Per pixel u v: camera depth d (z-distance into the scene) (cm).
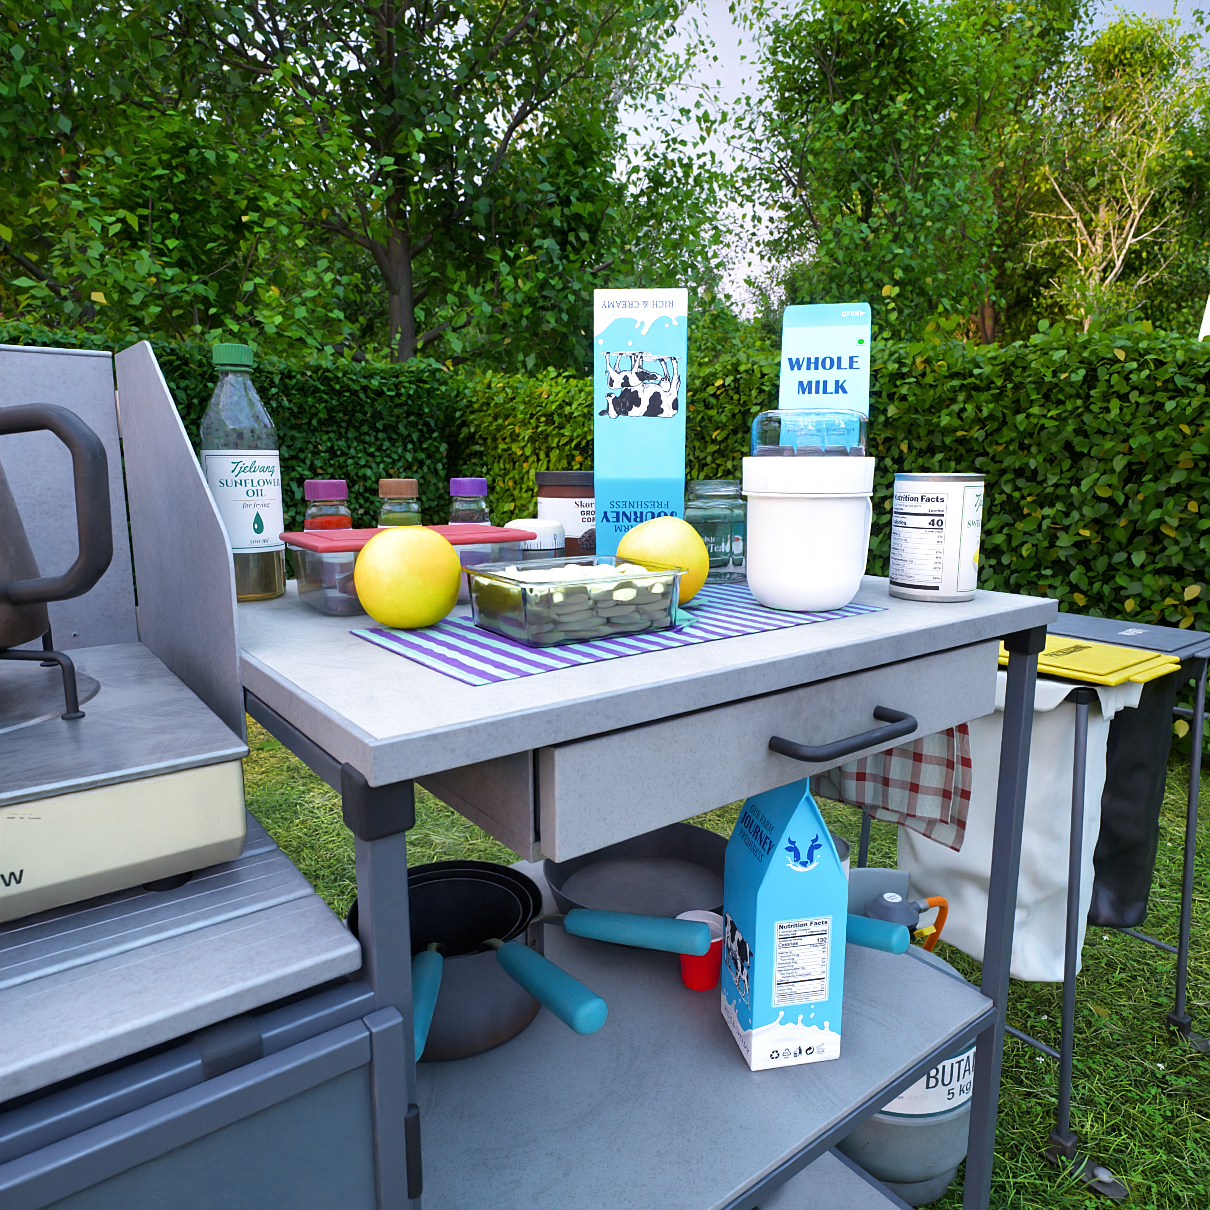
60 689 52.9
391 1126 38.9
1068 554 248.9
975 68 1416.5
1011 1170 110.6
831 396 76.9
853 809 224.4
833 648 55.2
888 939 73.5
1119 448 236.7
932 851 124.9
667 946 67.6
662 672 48.7
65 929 40.2
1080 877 107.3
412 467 518.9
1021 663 74.6
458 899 85.8
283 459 475.5
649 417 73.3
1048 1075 123.0
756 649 54.6
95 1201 31.9
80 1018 33.8
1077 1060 130.6
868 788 95.9
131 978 36.4
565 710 42.5
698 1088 68.6
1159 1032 137.0
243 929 40.2
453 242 935.1
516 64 1007.7
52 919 41.0
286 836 205.8
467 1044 71.6
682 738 48.6
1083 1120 118.9
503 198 911.8
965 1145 104.7
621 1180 59.8
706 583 83.5
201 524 56.0
